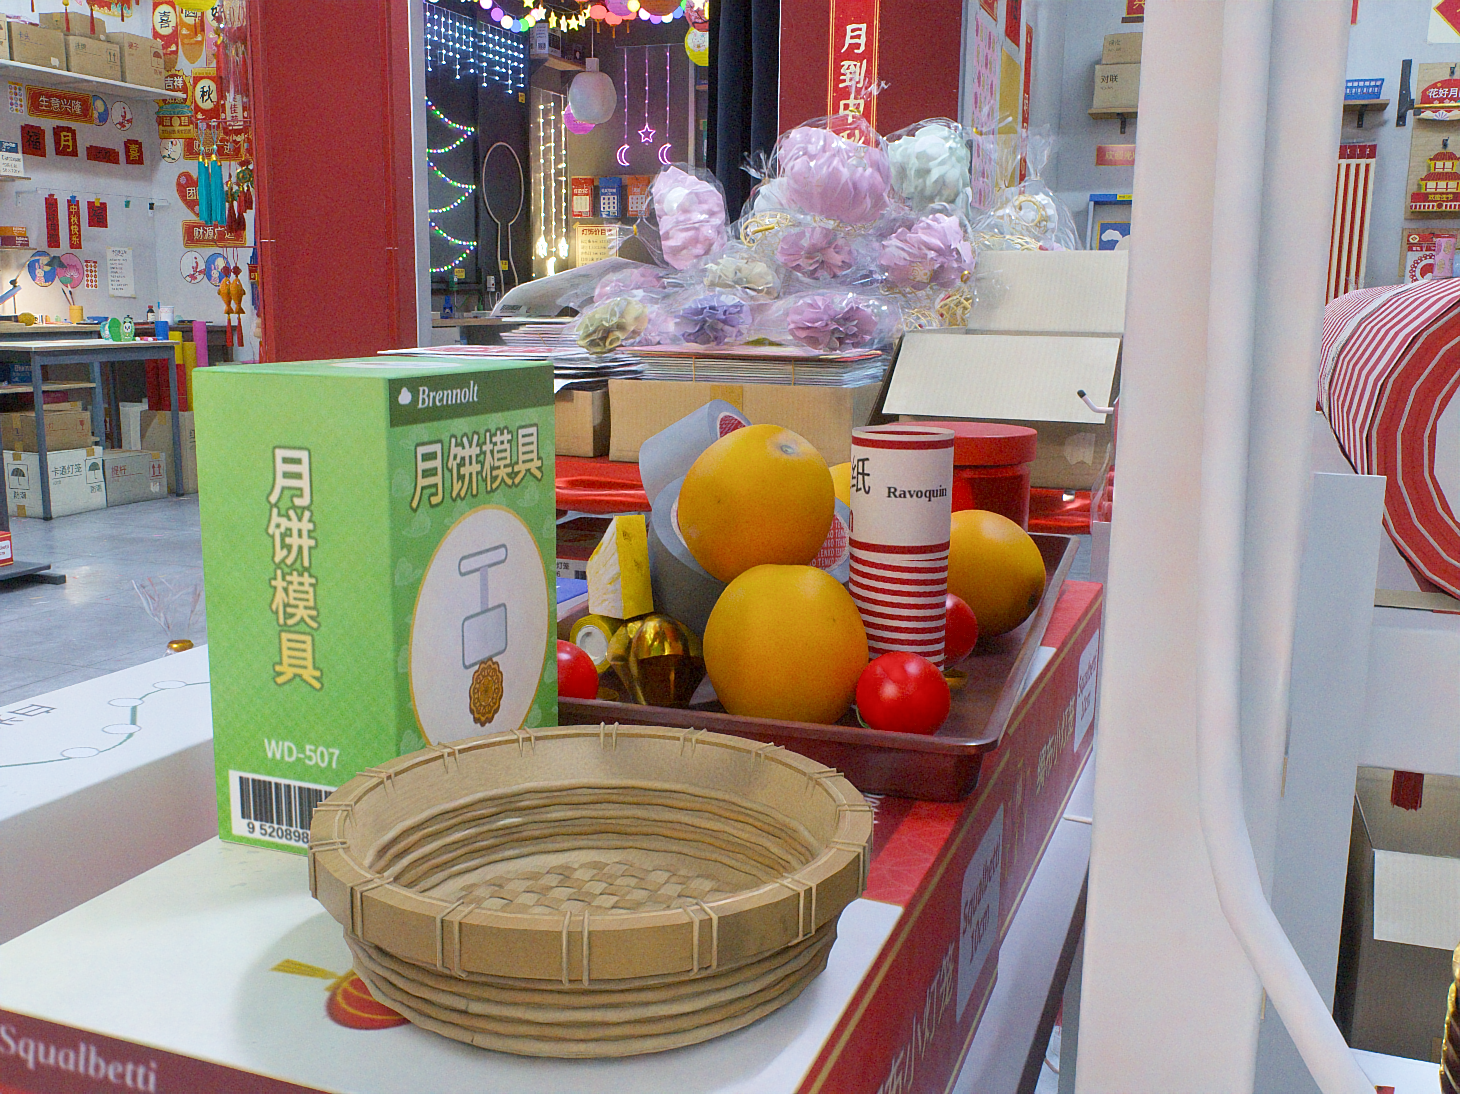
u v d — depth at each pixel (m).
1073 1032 0.979
